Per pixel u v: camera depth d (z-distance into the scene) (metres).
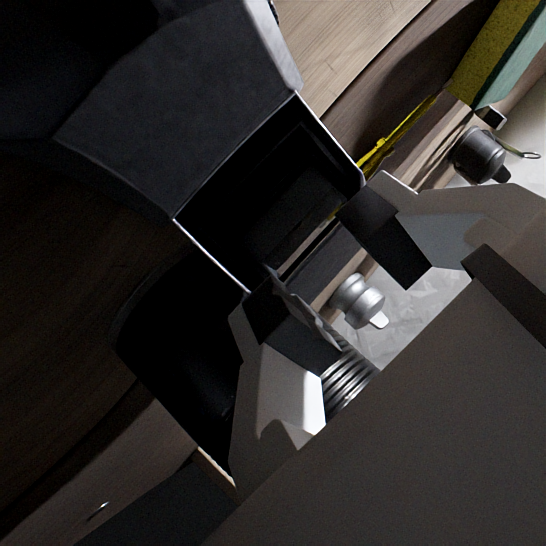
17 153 0.057
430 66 0.277
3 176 0.083
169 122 0.075
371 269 0.523
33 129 0.056
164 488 0.490
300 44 0.155
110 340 0.145
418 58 0.255
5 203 0.087
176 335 0.142
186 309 0.148
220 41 0.076
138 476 0.267
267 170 0.119
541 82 0.595
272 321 0.071
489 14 0.294
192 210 0.097
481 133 0.469
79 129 0.059
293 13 0.139
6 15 0.054
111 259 0.124
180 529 0.482
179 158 0.083
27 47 0.054
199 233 0.105
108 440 0.198
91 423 0.174
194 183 0.091
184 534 0.481
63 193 0.095
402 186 0.086
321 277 0.136
